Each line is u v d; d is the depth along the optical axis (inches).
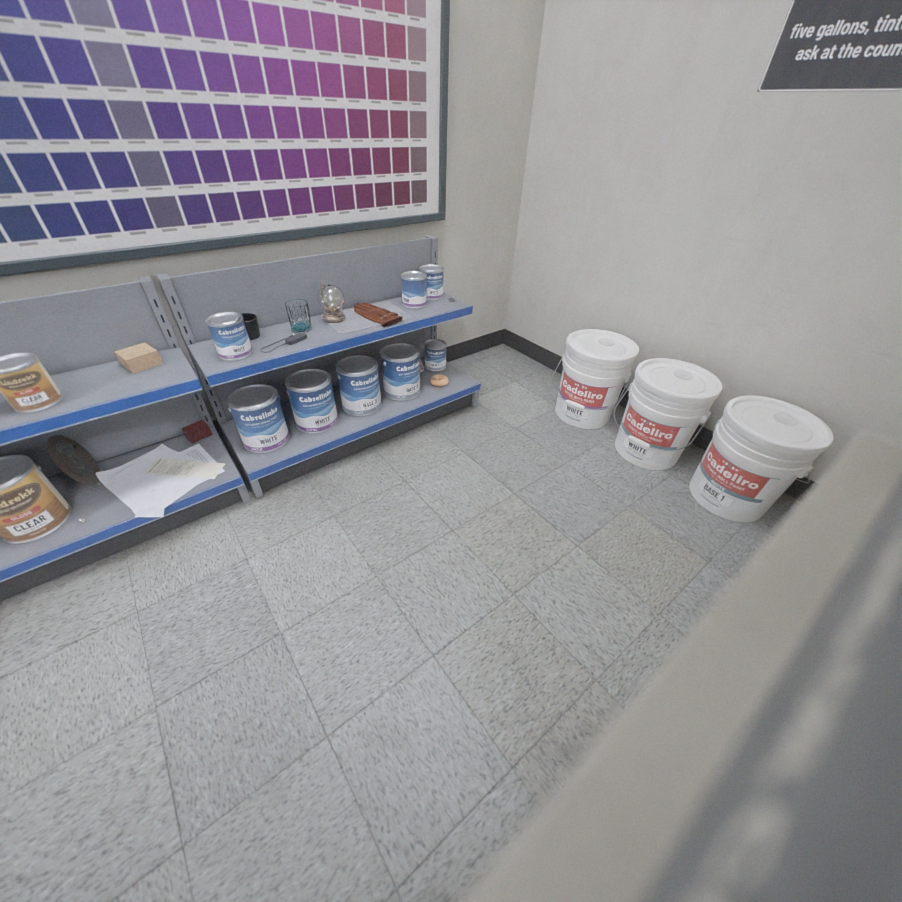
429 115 61.60
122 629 44.14
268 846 31.54
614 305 74.36
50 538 46.38
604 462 67.75
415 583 49.43
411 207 67.48
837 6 42.23
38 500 45.05
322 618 45.73
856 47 42.24
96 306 47.59
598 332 73.70
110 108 42.12
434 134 63.53
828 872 2.82
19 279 45.37
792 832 3.54
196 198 50.09
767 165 51.03
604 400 70.67
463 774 35.31
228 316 51.37
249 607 46.48
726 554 54.04
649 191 62.73
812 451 48.70
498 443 70.85
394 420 67.04
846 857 2.78
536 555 53.07
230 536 54.03
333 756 36.02
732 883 3.76
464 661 42.58
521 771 35.58
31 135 39.96
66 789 33.80
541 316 88.85
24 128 39.48
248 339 52.85
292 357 54.34
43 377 42.23
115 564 50.28
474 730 37.85
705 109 53.77
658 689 7.52
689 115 55.34
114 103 42.11
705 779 6.51
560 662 42.77
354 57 52.30
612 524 57.47
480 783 34.87
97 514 49.25
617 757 6.70
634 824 6.07
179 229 50.66
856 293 49.02
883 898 2.31
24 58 37.43
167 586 48.20
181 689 39.79
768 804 4.28
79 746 36.07
